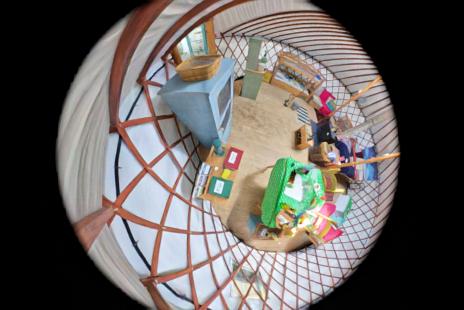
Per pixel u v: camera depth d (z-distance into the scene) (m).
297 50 1.091
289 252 1.055
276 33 0.667
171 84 0.381
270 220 0.869
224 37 0.771
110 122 0.146
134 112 0.321
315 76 1.192
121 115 0.230
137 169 0.348
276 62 1.755
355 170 0.940
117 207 0.134
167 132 0.740
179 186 0.795
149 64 0.207
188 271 0.211
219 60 0.311
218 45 0.865
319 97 1.855
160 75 0.451
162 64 0.402
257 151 1.763
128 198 0.230
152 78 0.381
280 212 0.783
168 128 0.753
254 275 0.452
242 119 1.941
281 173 0.977
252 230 1.081
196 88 0.352
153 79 0.395
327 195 1.417
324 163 1.429
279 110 2.028
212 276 0.296
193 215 0.791
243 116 1.961
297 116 2.001
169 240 0.334
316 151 1.523
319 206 0.774
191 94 0.368
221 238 0.959
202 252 0.495
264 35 0.859
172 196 0.580
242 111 1.997
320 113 2.101
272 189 1.062
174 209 0.570
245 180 1.635
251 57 0.987
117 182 0.185
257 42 0.659
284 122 1.935
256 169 1.680
